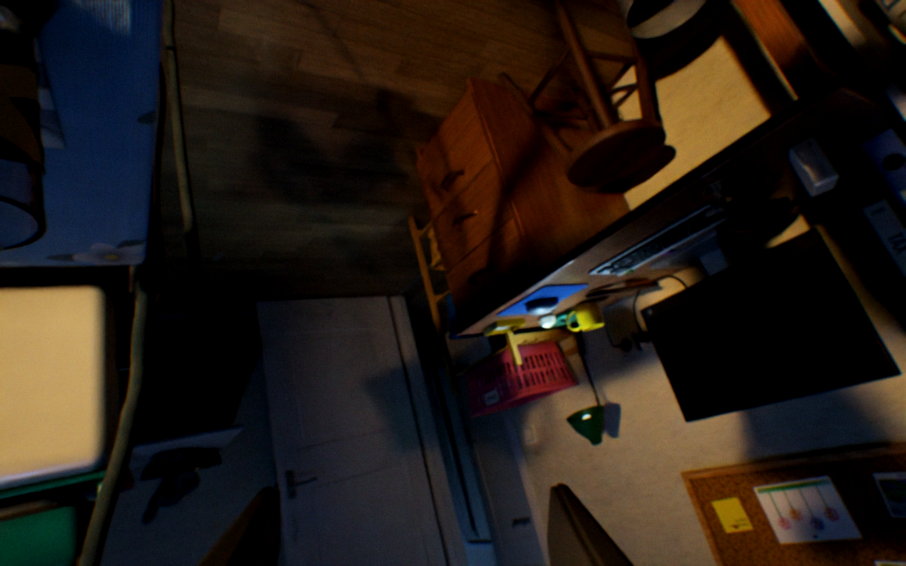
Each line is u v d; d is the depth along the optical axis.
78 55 0.213
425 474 2.873
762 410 1.405
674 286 1.623
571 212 1.534
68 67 0.217
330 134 1.656
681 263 1.435
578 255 1.168
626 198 1.772
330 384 2.800
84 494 0.480
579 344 1.919
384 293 3.243
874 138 0.957
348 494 2.591
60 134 0.249
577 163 1.358
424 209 2.317
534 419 2.185
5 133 0.164
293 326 2.829
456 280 1.615
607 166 1.427
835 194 1.254
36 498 0.419
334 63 1.384
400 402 2.988
